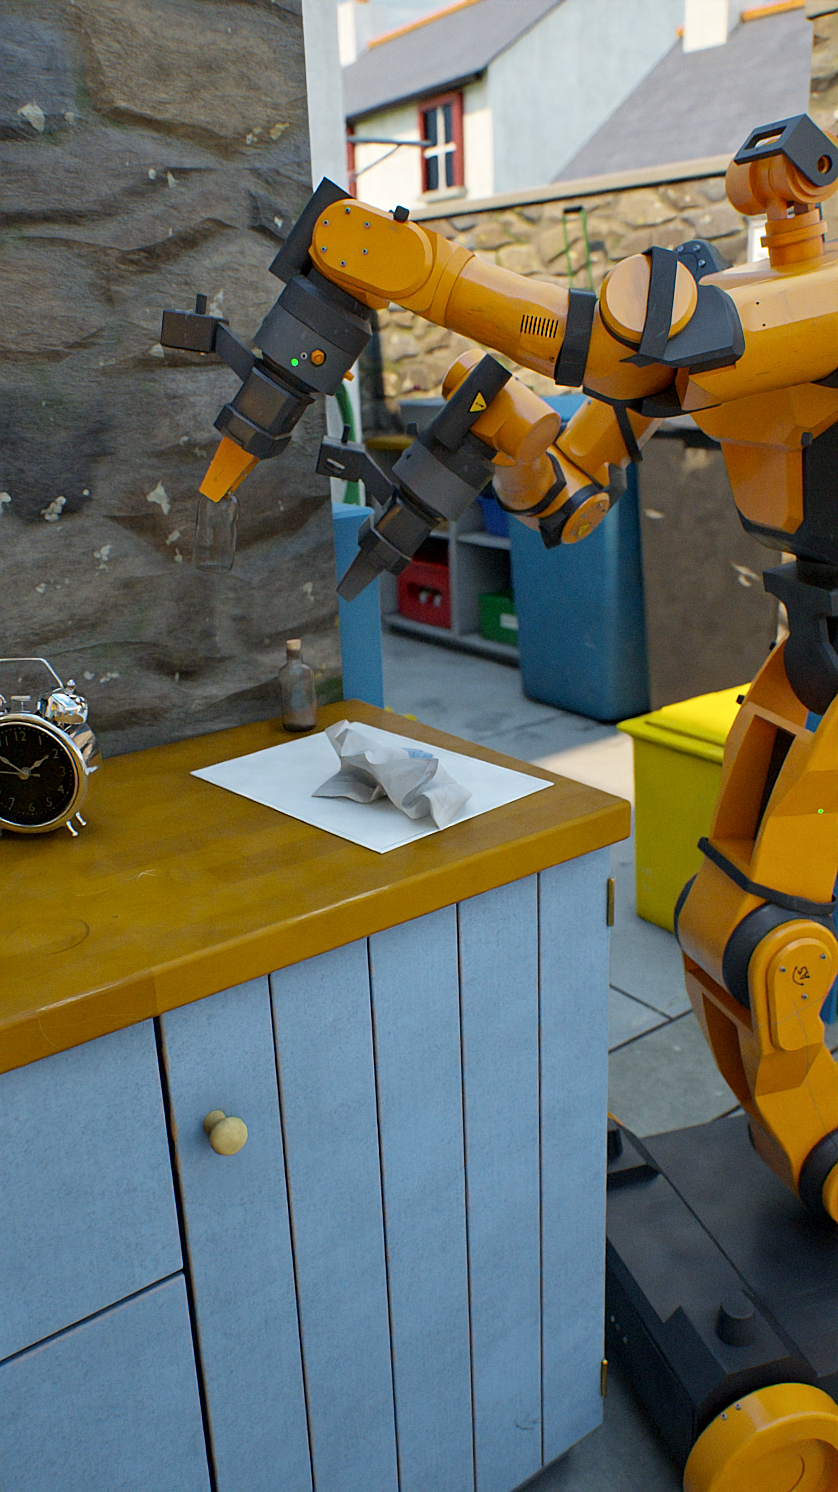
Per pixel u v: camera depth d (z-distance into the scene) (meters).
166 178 1.214
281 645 1.423
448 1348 1.208
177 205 1.227
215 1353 1.026
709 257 1.363
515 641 4.886
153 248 1.223
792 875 1.374
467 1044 1.120
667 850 2.678
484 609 4.993
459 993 1.102
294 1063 1.002
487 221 5.040
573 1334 1.330
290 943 0.939
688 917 1.453
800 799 1.332
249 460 1.134
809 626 1.322
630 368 1.023
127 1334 0.966
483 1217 1.192
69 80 1.139
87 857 1.064
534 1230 1.245
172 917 0.947
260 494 1.360
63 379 1.201
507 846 1.056
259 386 1.096
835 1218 1.500
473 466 1.254
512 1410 1.296
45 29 1.116
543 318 1.028
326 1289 1.087
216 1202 0.988
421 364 5.594
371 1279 1.118
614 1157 1.684
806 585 1.299
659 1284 1.488
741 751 1.416
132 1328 0.967
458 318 1.059
